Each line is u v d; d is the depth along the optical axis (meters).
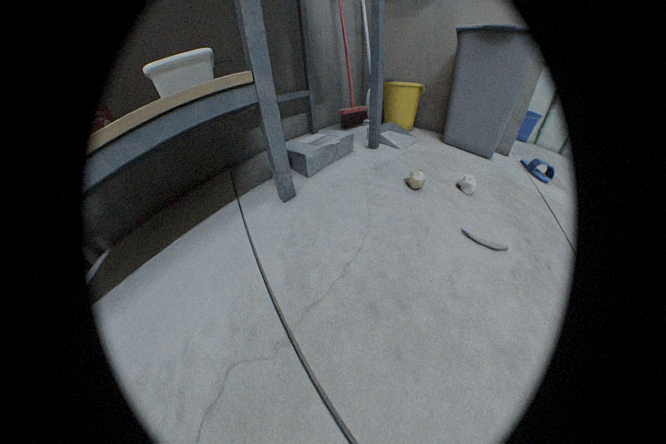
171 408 0.082
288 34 0.560
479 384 0.083
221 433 0.079
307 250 0.239
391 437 0.078
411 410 0.089
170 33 0.264
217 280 0.206
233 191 0.438
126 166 0.271
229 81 0.169
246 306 0.176
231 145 0.607
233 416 0.091
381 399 0.100
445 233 0.226
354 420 0.092
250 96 0.205
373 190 0.345
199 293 0.188
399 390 0.102
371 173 0.409
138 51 0.216
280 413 0.098
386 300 0.168
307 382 0.117
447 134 0.575
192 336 0.141
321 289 0.190
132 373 0.090
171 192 0.465
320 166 0.451
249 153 0.689
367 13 0.734
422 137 0.683
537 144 0.783
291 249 0.244
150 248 0.277
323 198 0.342
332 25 0.680
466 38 0.331
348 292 0.183
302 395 0.109
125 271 0.217
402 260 0.205
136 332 0.128
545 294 0.104
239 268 0.222
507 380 0.074
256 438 0.082
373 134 0.527
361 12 0.753
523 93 0.336
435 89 0.677
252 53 0.173
